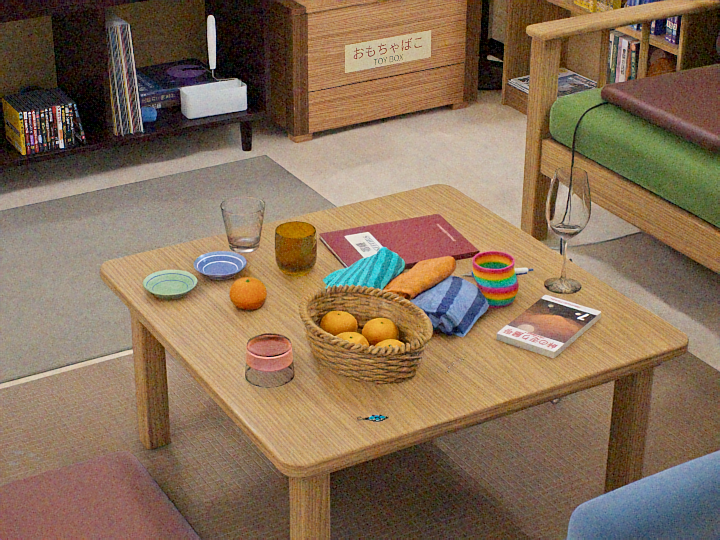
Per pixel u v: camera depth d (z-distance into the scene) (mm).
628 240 3849
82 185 4150
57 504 2643
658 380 3217
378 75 4470
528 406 2498
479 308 2634
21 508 2632
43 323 3428
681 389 3184
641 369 2607
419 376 2476
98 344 3342
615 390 2668
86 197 4063
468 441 3001
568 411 3104
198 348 2556
